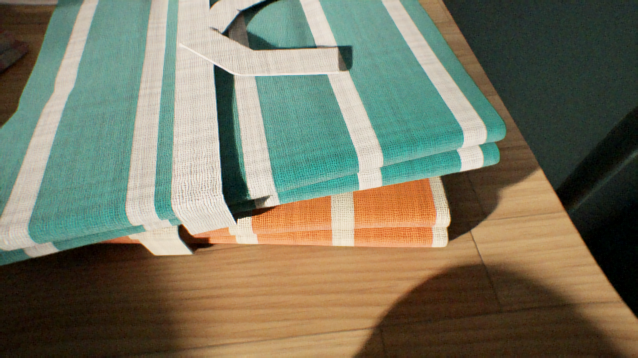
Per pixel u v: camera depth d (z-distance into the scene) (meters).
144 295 0.156
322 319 0.146
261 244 0.168
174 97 0.164
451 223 0.169
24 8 0.313
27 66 0.264
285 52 0.175
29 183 0.138
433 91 0.157
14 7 0.314
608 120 0.543
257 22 0.197
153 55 0.185
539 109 0.507
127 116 0.157
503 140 0.197
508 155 0.191
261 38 0.189
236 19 0.201
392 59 0.172
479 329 0.141
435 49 0.177
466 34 0.394
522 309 0.144
